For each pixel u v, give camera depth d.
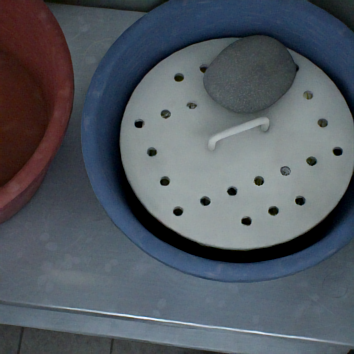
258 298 1.863
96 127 1.715
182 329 2.169
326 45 1.804
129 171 1.746
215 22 1.843
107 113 1.772
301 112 1.792
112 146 1.808
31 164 1.692
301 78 1.821
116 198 1.671
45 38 1.794
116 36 2.049
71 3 2.137
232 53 1.761
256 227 1.702
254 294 1.865
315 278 1.873
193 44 1.852
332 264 1.881
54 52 1.763
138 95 1.808
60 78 1.744
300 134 1.774
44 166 1.697
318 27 1.783
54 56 1.762
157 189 1.732
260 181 1.762
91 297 1.869
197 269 1.627
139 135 1.774
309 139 1.770
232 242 1.691
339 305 1.855
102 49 2.039
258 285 1.871
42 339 2.299
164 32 1.813
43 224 1.919
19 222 1.921
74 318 2.182
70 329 2.174
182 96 1.806
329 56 1.817
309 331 1.840
